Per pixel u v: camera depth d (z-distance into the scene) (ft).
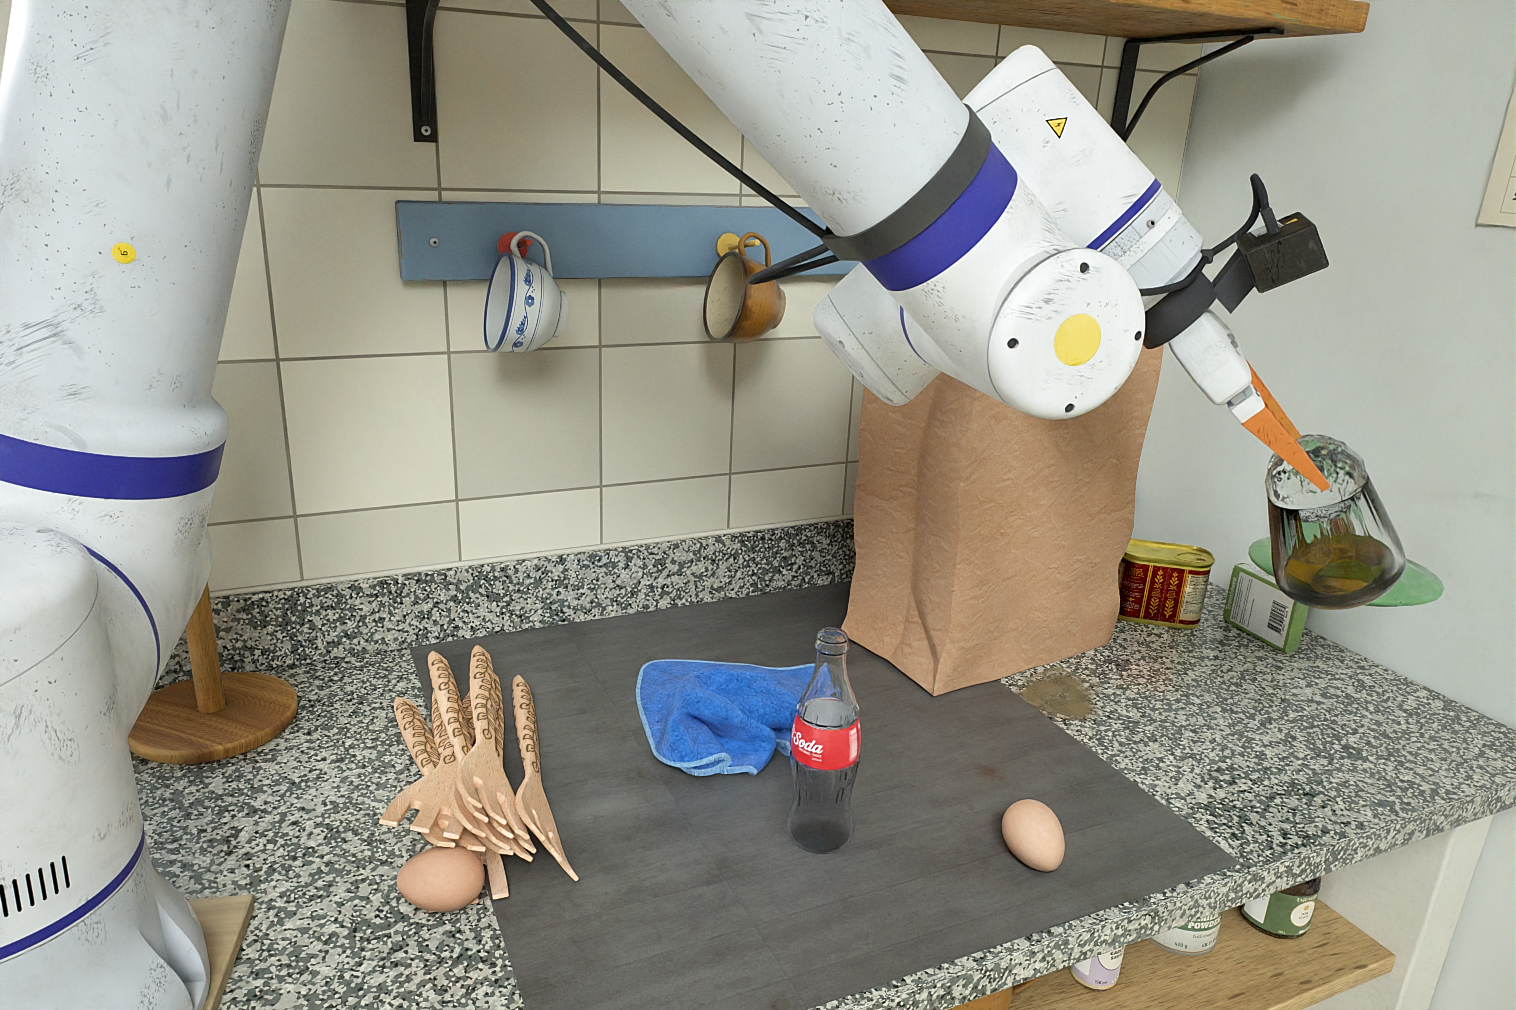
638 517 3.777
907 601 3.519
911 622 3.490
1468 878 3.500
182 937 2.011
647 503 3.774
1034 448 3.241
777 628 3.786
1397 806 2.919
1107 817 2.803
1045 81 2.373
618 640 3.643
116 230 1.881
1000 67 2.369
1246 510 4.227
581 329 3.462
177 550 2.184
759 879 2.509
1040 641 3.553
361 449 3.292
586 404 3.555
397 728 3.067
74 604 1.680
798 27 1.669
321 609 3.361
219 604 3.224
